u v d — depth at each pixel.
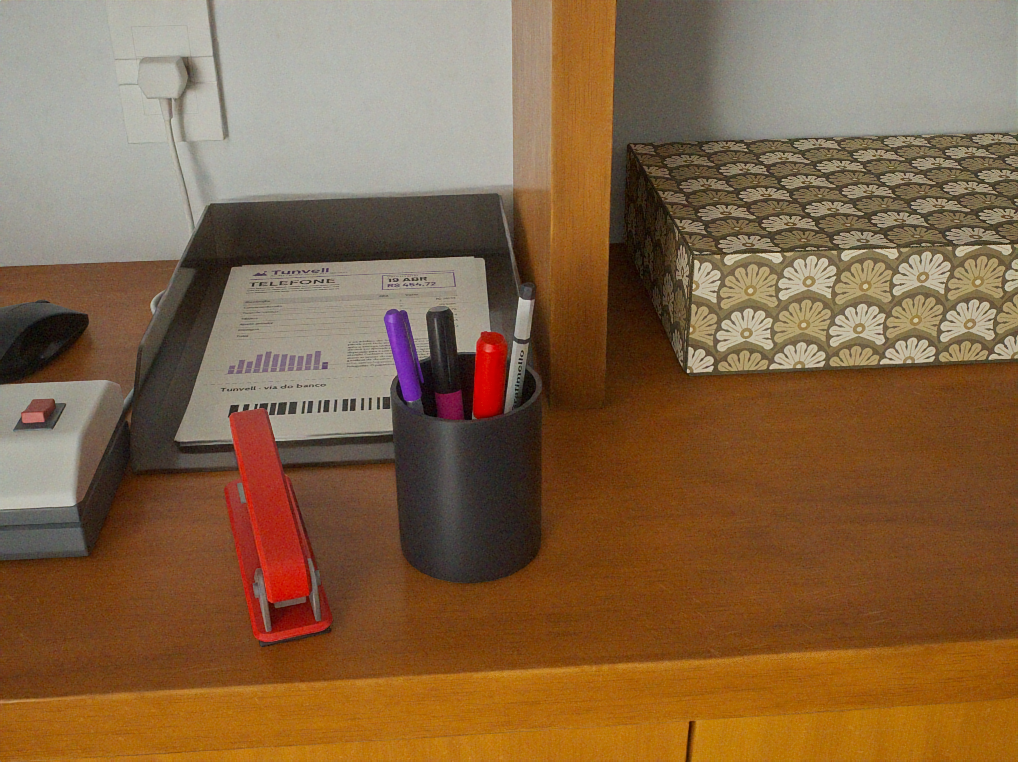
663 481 0.709
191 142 0.998
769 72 1.008
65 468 0.625
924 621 0.590
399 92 0.992
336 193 1.029
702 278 0.791
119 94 0.974
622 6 0.972
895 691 0.586
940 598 0.606
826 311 0.810
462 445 0.580
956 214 0.850
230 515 0.669
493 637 0.582
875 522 0.668
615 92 1.006
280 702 0.558
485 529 0.606
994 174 0.934
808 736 0.624
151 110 0.974
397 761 0.609
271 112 0.991
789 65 1.007
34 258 1.036
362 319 0.901
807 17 0.988
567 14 0.666
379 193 1.032
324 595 0.603
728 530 0.663
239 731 0.565
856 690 0.583
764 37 0.994
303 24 0.959
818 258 0.791
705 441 0.751
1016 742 0.639
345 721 0.567
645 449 0.743
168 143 0.971
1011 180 0.920
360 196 1.032
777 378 0.827
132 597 0.613
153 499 0.696
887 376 0.829
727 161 0.970
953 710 0.623
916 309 0.815
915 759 0.639
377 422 0.759
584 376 0.778
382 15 0.961
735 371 0.832
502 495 0.600
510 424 0.583
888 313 0.815
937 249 0.795
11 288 0.988
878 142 1.016
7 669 0.564
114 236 1.032
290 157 1.011
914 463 0.724
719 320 0.807
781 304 0.805
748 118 1.026
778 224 0.834
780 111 1.025
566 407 0.788
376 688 0.558
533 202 0.839
